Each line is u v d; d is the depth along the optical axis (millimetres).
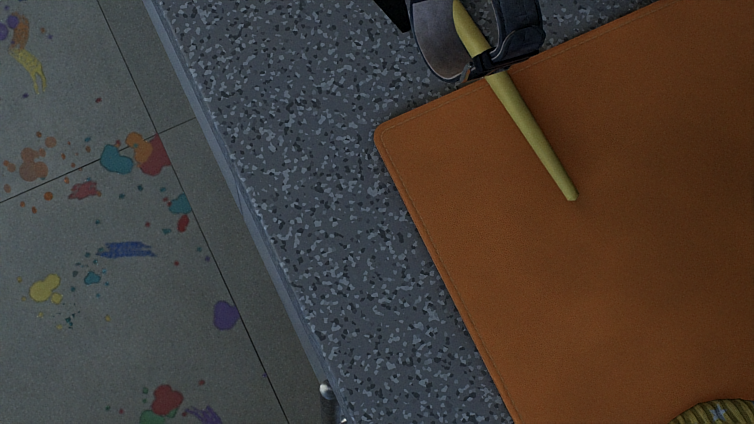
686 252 777
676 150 795
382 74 815
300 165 800
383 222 789
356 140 804
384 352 768
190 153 1733
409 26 619
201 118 1514
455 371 764
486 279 775
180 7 830
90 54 1774
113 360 1660
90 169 1729
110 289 1685
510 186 790
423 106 805
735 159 793
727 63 809
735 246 778
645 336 764
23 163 1733
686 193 787
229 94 813
